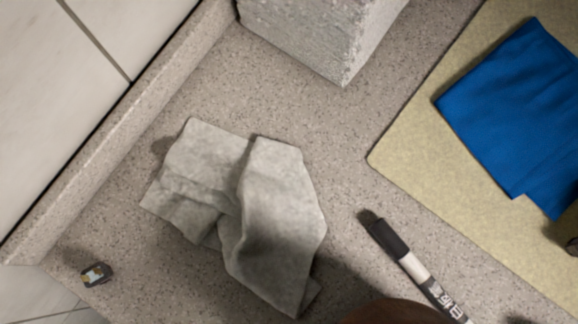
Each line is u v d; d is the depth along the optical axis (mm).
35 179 425
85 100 419
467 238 493
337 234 493
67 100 397
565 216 495
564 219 494
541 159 503
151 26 440
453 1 550
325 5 392
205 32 498
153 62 469
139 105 468
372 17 396
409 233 494
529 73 523
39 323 635
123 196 501
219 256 489
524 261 485
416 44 538
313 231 487
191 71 526
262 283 465
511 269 483
